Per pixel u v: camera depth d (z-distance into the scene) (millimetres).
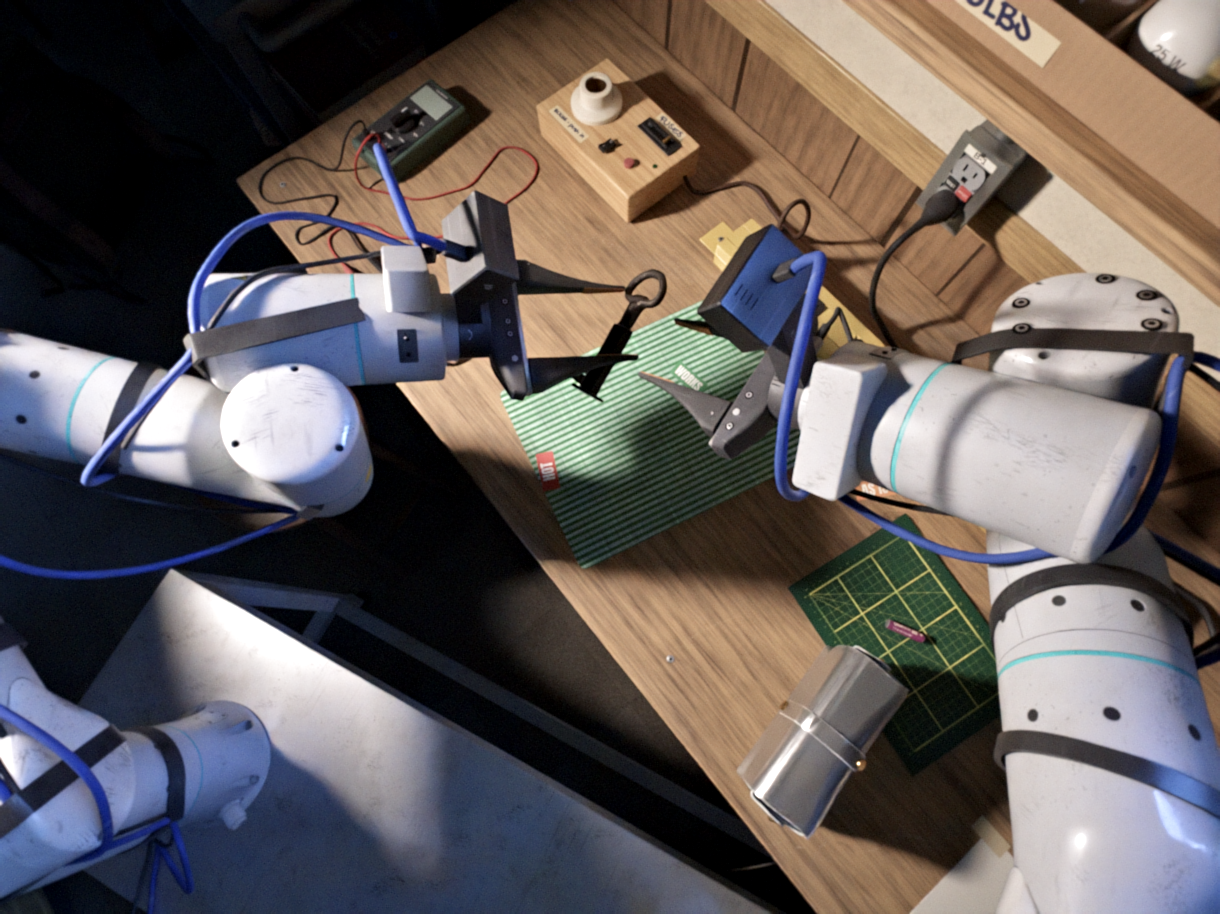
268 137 1744
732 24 840
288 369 507
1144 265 623
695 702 730
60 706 539
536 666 1602
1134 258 626
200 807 770
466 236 471
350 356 535
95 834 516
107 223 1902
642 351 846
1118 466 340
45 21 2197
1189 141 355
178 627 924
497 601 1646
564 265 885
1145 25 365
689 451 808
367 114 960
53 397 539
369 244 900
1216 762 338
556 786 881
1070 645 381
